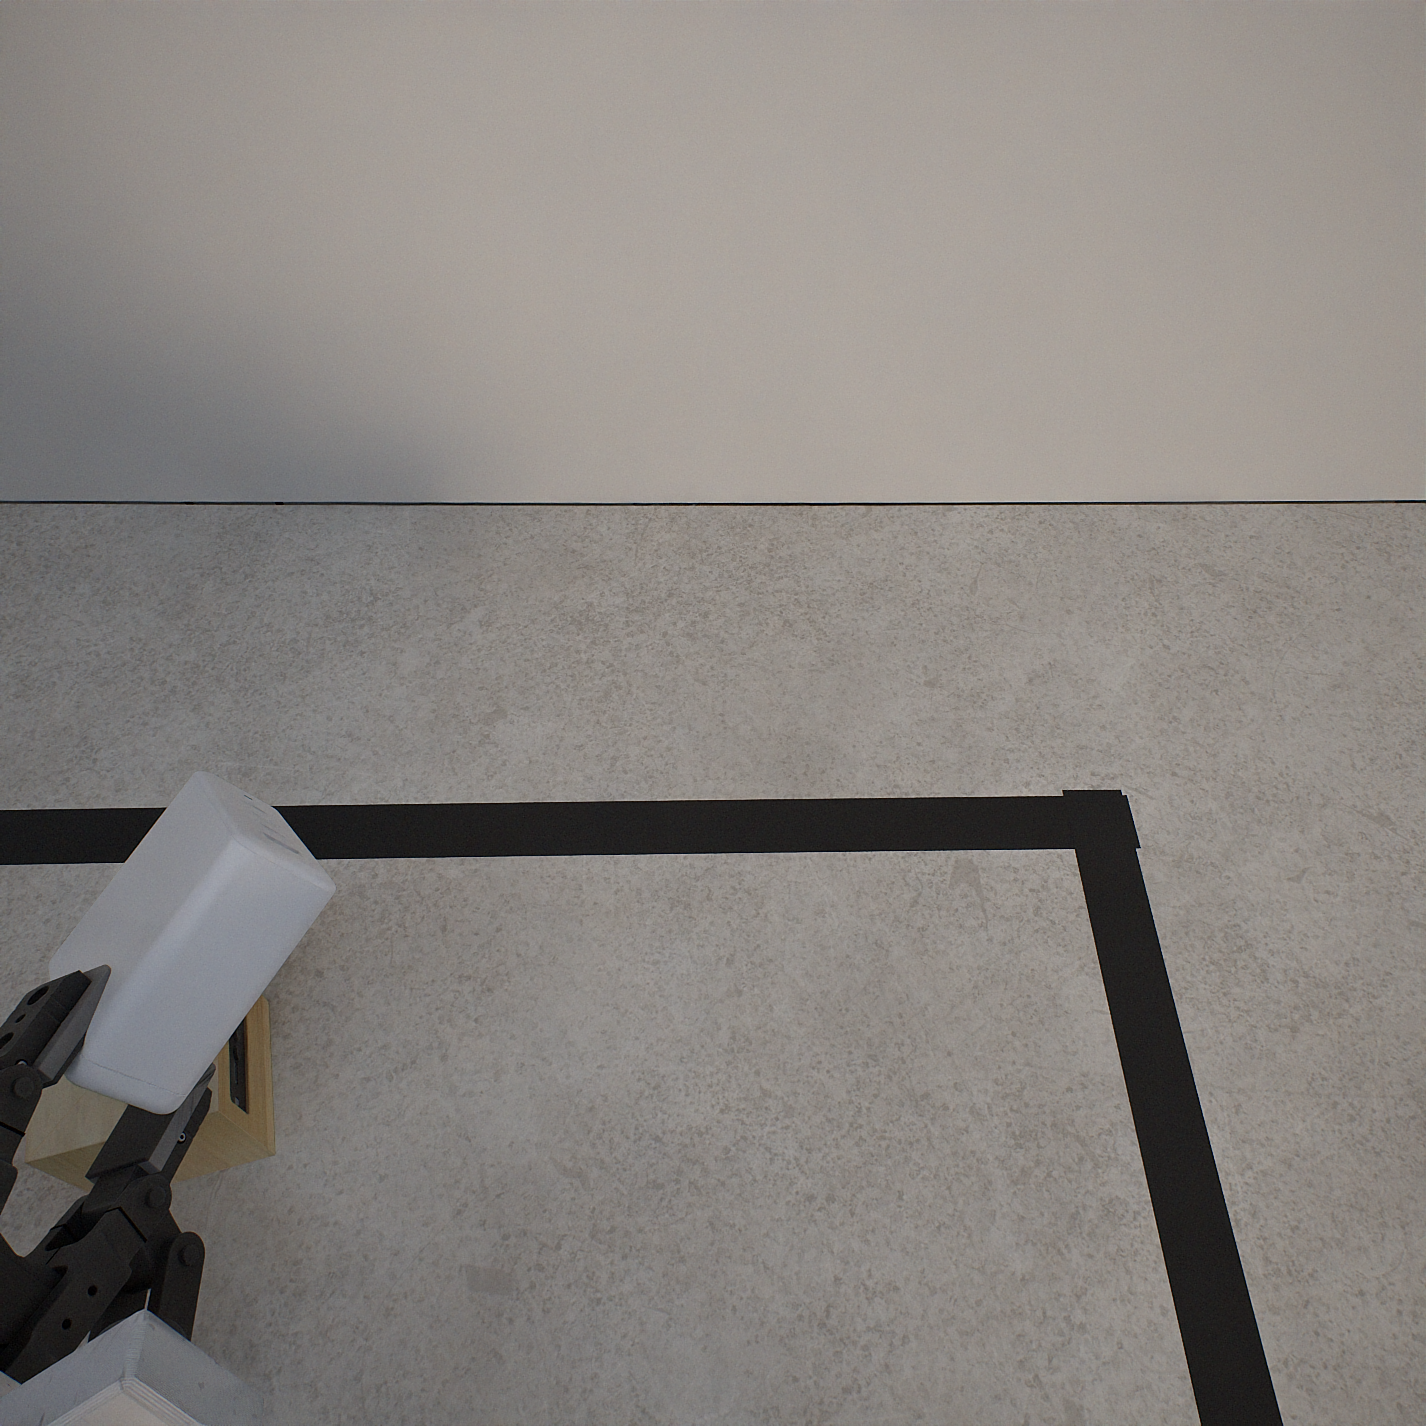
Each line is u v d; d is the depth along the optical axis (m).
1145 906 0.507
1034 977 0.488
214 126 0.466
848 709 0.566
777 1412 0.397
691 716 0.563
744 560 0.622
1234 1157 0.447
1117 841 0.526
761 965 0.489
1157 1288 0.421
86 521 0.632
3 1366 0.256
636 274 0.524
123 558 0.617
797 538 0.632
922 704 0.569
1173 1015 0.479
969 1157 0.446
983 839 0.525
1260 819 0.534
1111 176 0.488
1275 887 0.514
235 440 0.604
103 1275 0.284
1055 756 0.552
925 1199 0.437
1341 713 0.569
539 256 0.516
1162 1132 0.452
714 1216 0.432
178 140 0.471
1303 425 0.605
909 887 0.511
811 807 0.534
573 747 0.552
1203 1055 0.470
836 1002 0.480
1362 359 0.570
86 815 0.527
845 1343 0.409
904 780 0.543
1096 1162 0.445
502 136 0.470
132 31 0.437
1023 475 0.632
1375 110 0.468
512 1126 0.450
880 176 0.486
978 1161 0.445
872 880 0.513
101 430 0.598
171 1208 0.432
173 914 0.316
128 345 0.554
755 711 0.565
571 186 0.488
